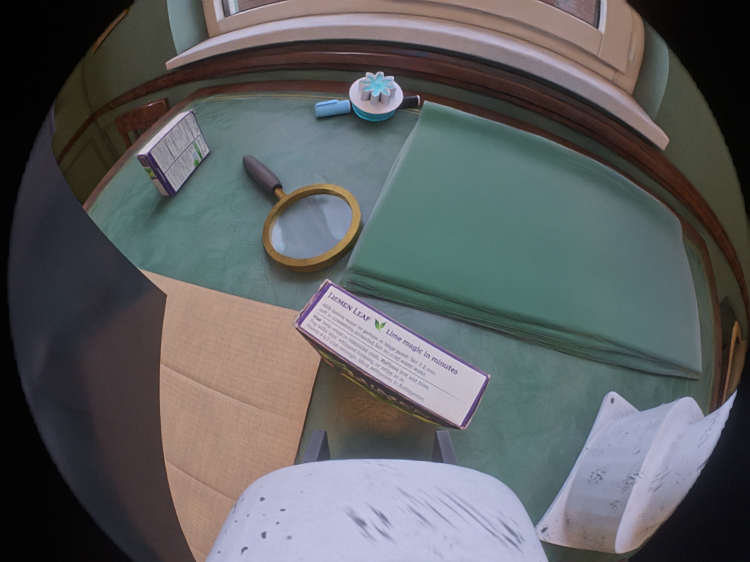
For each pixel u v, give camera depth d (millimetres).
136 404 130
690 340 165
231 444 151
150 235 242
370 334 119
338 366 146
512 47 253
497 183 256
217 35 437
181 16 297
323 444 76
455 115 293
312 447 72
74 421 61
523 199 247
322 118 325
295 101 356
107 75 405
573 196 254
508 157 279
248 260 222
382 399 160
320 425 164
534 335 186
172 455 140
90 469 54
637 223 242
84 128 619
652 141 227
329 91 370
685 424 71
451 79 344
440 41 279
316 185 239
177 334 186
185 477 133
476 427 162
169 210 257
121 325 135
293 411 164
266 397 168
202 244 232
